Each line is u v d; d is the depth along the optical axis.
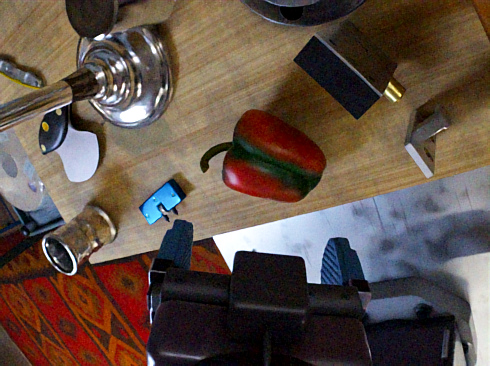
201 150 0.458
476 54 0.304
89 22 0.304
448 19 0.303
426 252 0.581
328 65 0.260
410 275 0.608
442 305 0.561
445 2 0.298
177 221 0.250
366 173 0.390
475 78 0.313
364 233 0.611
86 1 0.297
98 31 0.305
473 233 0.538
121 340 2.474
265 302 0.159
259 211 0.461
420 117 0.338
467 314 0.561
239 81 0.404
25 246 1.809
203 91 0.425
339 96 0.266
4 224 2.525
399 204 0.568
